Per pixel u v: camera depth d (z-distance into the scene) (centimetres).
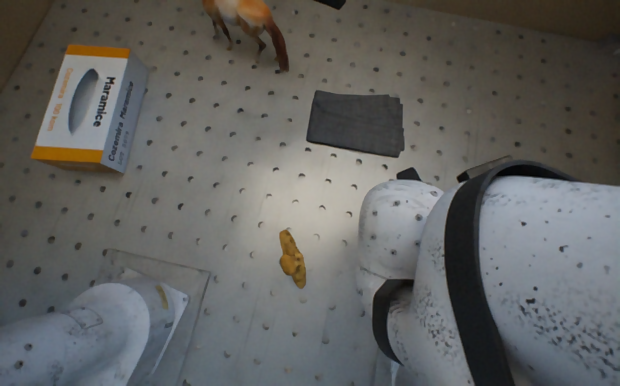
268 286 43.5
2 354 19.8
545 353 7.8
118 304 34.0
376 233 19.8
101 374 32.7
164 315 37.8
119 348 31.8
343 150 49.5
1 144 48.6
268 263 44.4
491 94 53.0
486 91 53.1
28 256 43.9
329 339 41.7
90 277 43.3
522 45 56.0
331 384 40.2
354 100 51.4
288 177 48.1
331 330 42.0
